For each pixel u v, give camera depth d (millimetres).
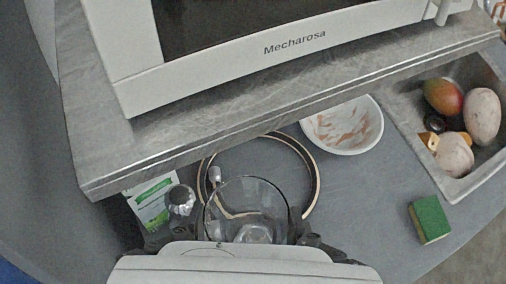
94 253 508
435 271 1540
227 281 76
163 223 719
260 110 344
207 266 80
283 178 789
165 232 725
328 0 311
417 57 385
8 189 278
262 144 830
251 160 810
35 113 460
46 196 395
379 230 729
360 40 394
